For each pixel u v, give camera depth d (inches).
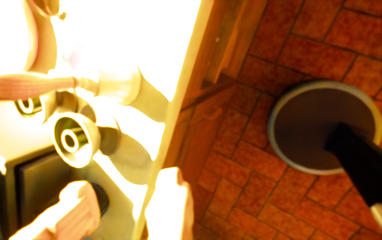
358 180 21.77
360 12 32.74
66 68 12.79
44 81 7.29
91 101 12.65
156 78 10.29
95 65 9.20
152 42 9.84
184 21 8.93
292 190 45.09
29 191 11.96
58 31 12.23
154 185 13.69
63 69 12.93
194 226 59.85
